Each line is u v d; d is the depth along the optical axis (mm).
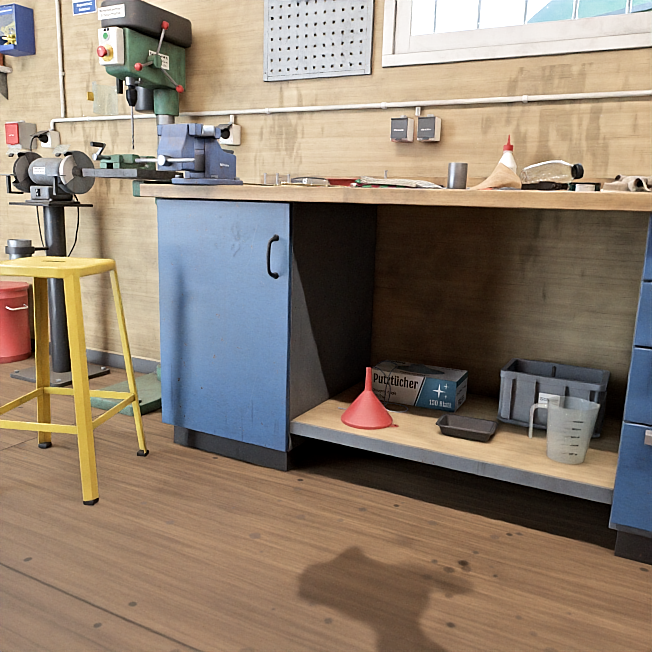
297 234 1840
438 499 1841
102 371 3002
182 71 2564
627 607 1365
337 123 2387
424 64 2202
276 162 2537
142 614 1294
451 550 1570
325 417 1974
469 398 2215
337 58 2326
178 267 2014
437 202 1538
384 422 1899
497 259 2192
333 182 2134
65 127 3047
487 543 1608
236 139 2571
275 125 2512
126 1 2262
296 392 1950
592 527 1705
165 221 2008
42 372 2066
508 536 1645
